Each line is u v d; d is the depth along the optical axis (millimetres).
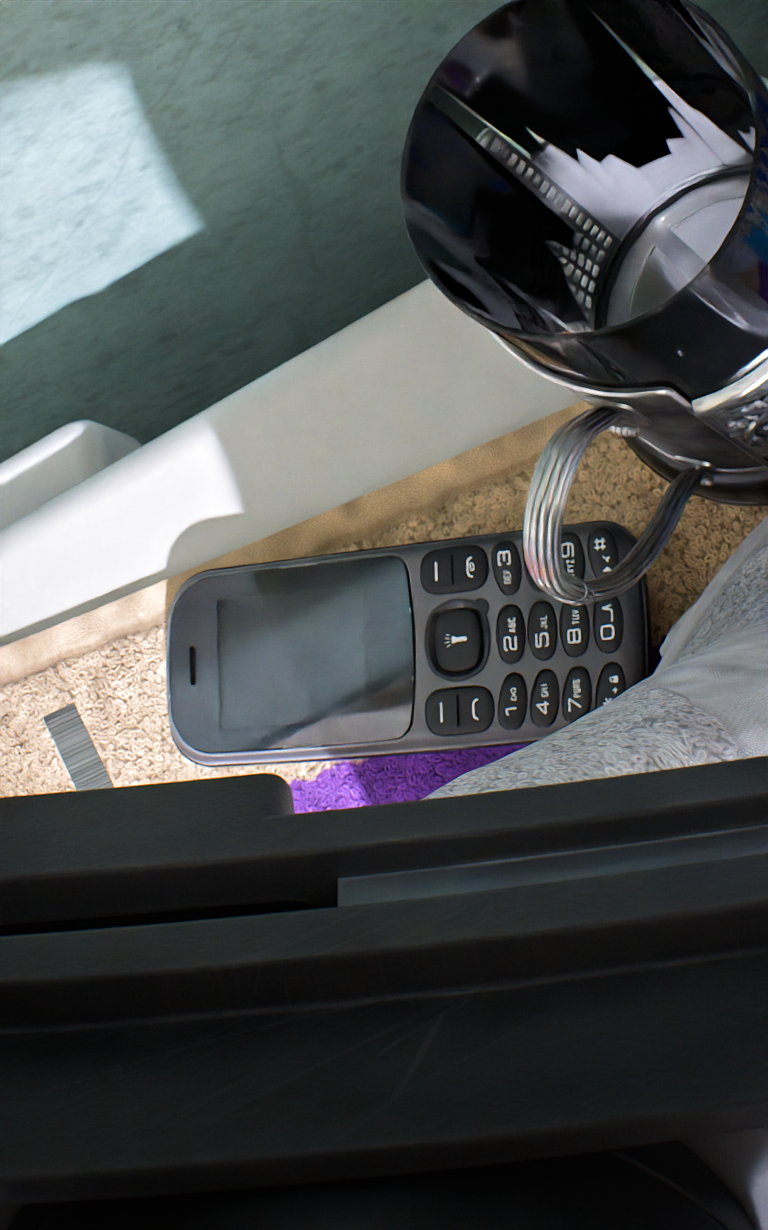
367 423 505
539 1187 113
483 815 147
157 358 726
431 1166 111
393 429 501
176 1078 121
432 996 128
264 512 509
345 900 141
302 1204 110
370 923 132
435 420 497
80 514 533
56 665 517
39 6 537
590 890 133
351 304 746
